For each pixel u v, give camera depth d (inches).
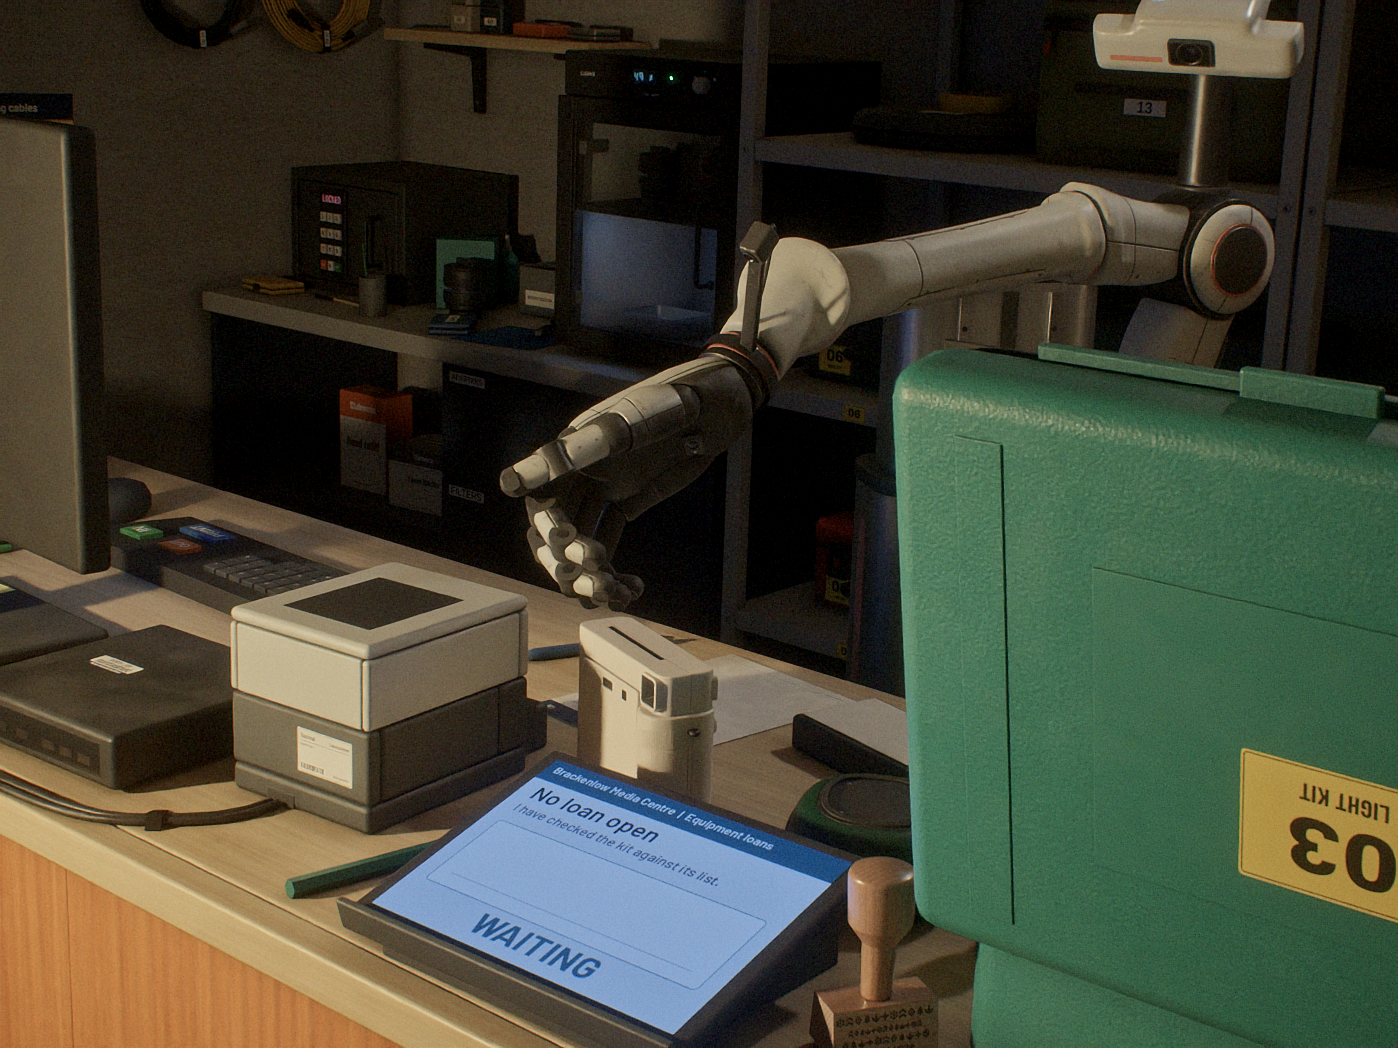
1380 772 33.21
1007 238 67.72
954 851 39.62
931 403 36.43
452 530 148.81
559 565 59.51
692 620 134.92
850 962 48.12
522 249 167.52
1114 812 36.85
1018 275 68.15
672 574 135.41
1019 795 38.14
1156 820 36.33
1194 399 34.16
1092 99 111.93
